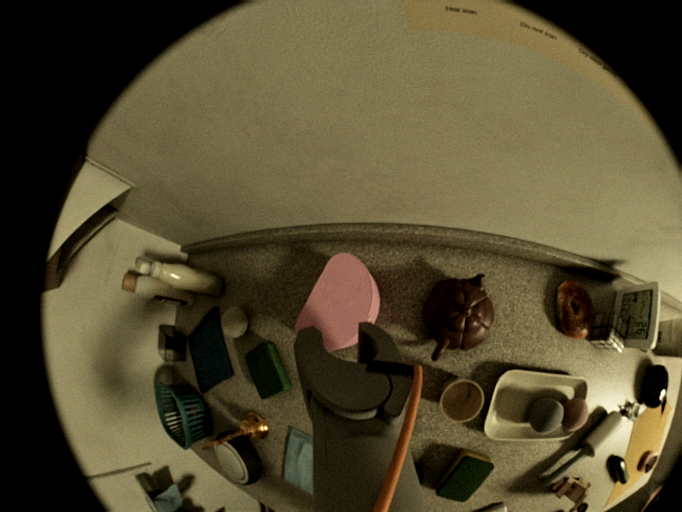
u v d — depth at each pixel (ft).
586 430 0.721
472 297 0.831
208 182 0.638
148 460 0.813
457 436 0.935
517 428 0.848
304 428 1.104
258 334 1.248
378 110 0.379
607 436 0.543
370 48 0.182
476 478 0.778
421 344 1.044
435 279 1.073
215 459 1.232
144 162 0.323
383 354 0.516
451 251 1.074
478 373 0.965
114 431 0.519
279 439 1.126
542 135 0.295
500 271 1.006
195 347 1.354
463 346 0.886
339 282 0.968
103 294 0.627
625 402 0.635
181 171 0.499
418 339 1.051
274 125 0.412
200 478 1.478
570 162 0.324
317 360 0.472
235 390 1.243
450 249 1.077
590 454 0.584
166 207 0.749
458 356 0.999
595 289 0.841
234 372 1.261
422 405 0.999
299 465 1.063
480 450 0.892
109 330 0.706
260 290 1.289
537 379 0.860
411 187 0.720
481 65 0.174
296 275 1.241
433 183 0.670
